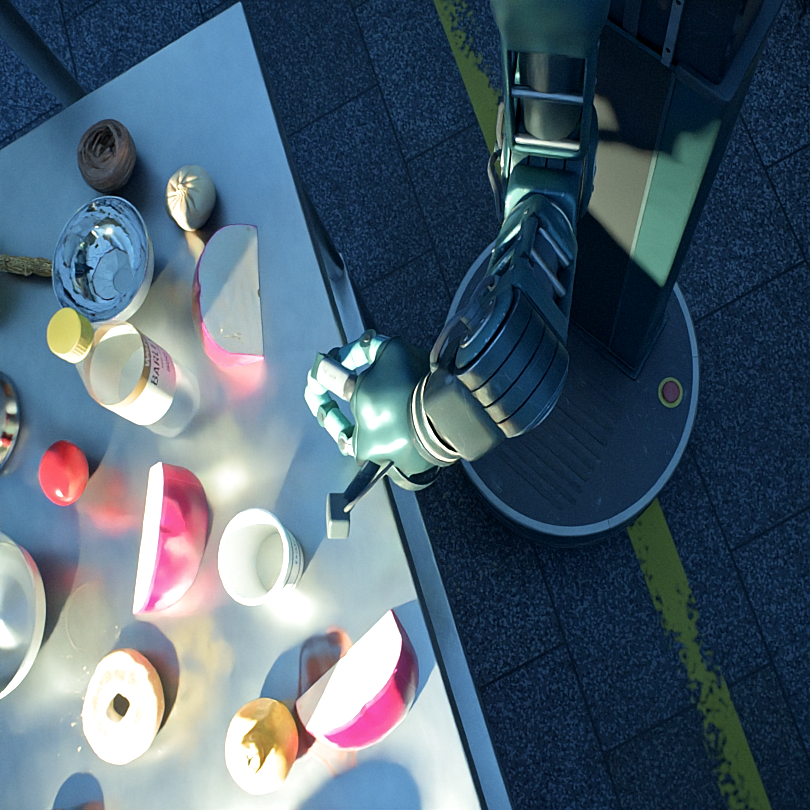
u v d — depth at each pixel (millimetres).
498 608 1719
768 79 1839
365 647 760
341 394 632
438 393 553
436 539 1766
